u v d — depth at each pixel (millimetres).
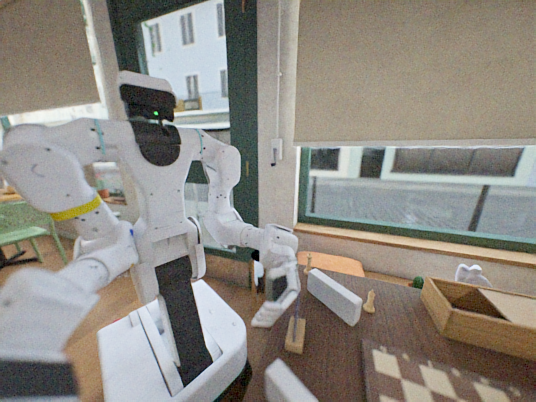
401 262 1127
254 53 1111
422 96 868
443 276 1067
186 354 669
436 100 854
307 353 388
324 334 429
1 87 2128
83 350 1115
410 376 337
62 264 1967
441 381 330
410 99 886
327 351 392
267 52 1093
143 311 936
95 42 1530
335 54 946
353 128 1000
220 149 628
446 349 398
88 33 3537
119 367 690
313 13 936
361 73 928
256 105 1186
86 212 470
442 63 818
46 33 1650
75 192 418
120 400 598
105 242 517
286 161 1219
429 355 386
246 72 1162
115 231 530
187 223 632
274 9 1025
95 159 433
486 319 387
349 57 928
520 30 719
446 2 769
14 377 153
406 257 1110
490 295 455
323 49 958
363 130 986
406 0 808
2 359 163
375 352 378
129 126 458
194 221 710
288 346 389
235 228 694
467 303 498
